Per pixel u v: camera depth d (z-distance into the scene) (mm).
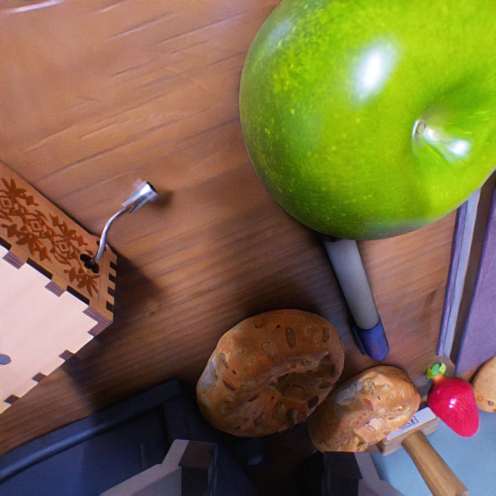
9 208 102
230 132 133
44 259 101
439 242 207
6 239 92
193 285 167
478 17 69
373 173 81
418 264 212
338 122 77
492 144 88
